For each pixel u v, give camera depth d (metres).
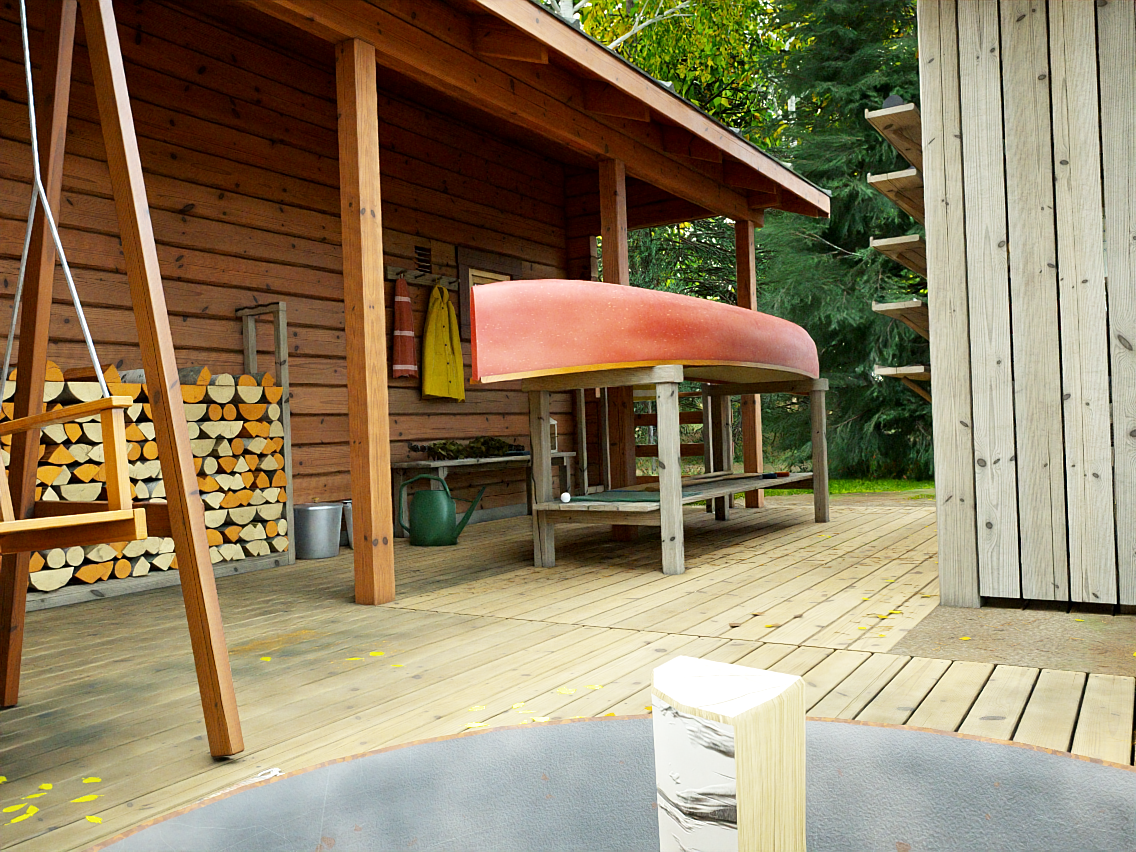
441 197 6.186
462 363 6.164
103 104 1.940
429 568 4.282
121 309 4.245
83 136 4.108
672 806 0.331
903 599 3.123
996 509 2.907
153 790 1.659
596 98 4.718
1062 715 1.877
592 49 3.999
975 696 2.039
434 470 5.459
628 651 2.550
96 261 4.140
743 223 6.705
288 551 4.582
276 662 2.574
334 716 2.054
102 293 4.158
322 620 3.149
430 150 6.106
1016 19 2.852
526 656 2.539
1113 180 2.724
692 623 2.869
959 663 2.298
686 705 0.320
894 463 9.506
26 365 2.116
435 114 6.175
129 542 3.853
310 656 2.630
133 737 1.957
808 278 8.662
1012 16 2.858
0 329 3.784
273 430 4.504
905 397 8.711
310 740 1.898
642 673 2.316
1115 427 2.733
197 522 1.825
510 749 0.588
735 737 0.305
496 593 3.536
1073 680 2.118
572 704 2.076
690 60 11.923
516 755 0.586
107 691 2.338
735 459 14.453
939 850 0.525
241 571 4.343
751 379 6.166
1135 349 2.703
